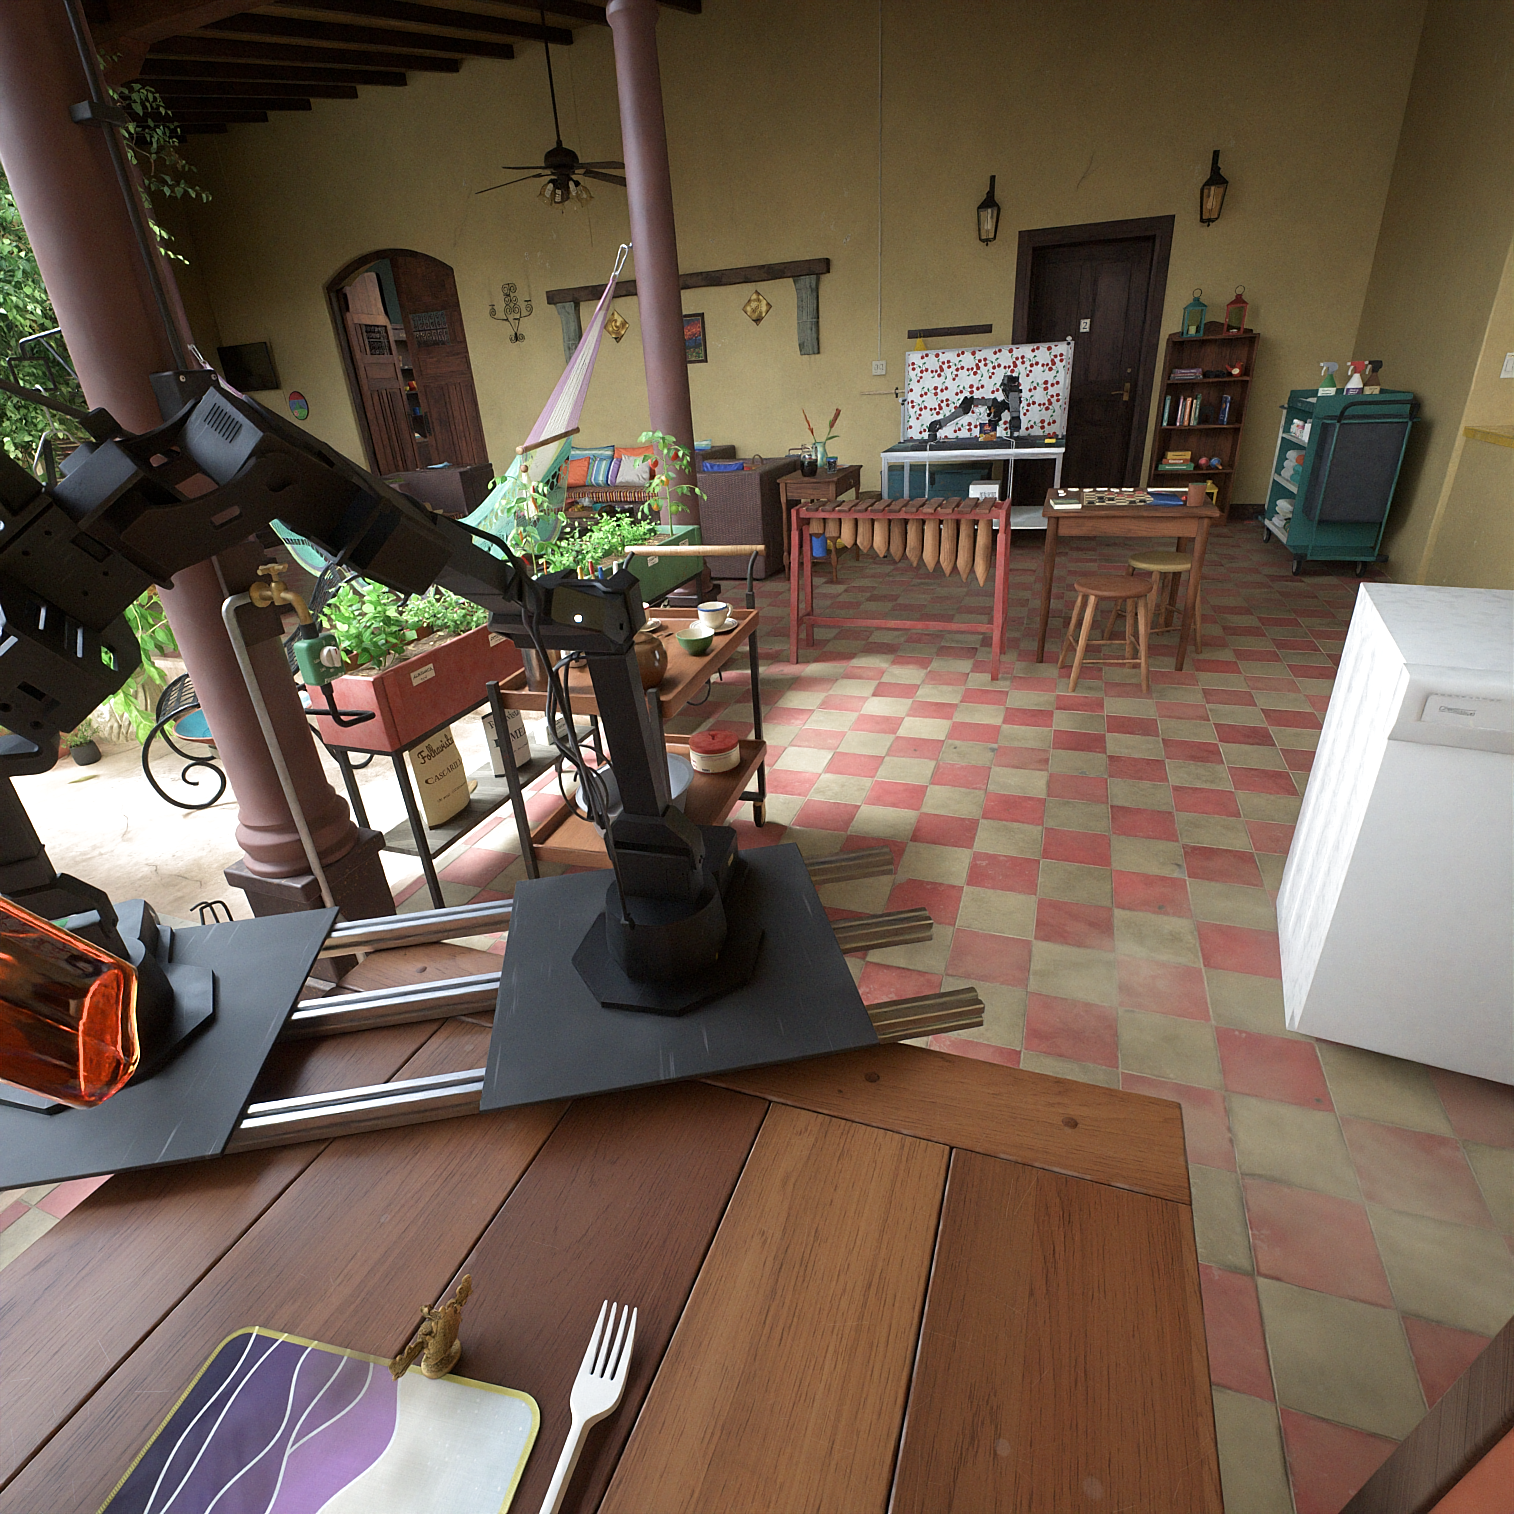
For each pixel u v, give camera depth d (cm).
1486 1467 43.2
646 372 362.2
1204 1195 144.5
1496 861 138.6
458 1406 54.7
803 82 652.7
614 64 694.2
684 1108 76.8
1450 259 449.3
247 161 854.1
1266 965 196.5
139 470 32.5
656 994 84.6
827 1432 52.4
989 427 618.8
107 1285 64.0
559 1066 77.7
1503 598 163.7
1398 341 516.1
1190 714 331.3
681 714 366.3
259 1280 63.9
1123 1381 53.8
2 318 379.9
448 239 814.3
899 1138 72.3
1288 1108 159.6
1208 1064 170.9
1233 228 598.2
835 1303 59.8
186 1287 63.6
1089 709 342.3
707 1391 55.0
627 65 310.1
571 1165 71.9
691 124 694.1
